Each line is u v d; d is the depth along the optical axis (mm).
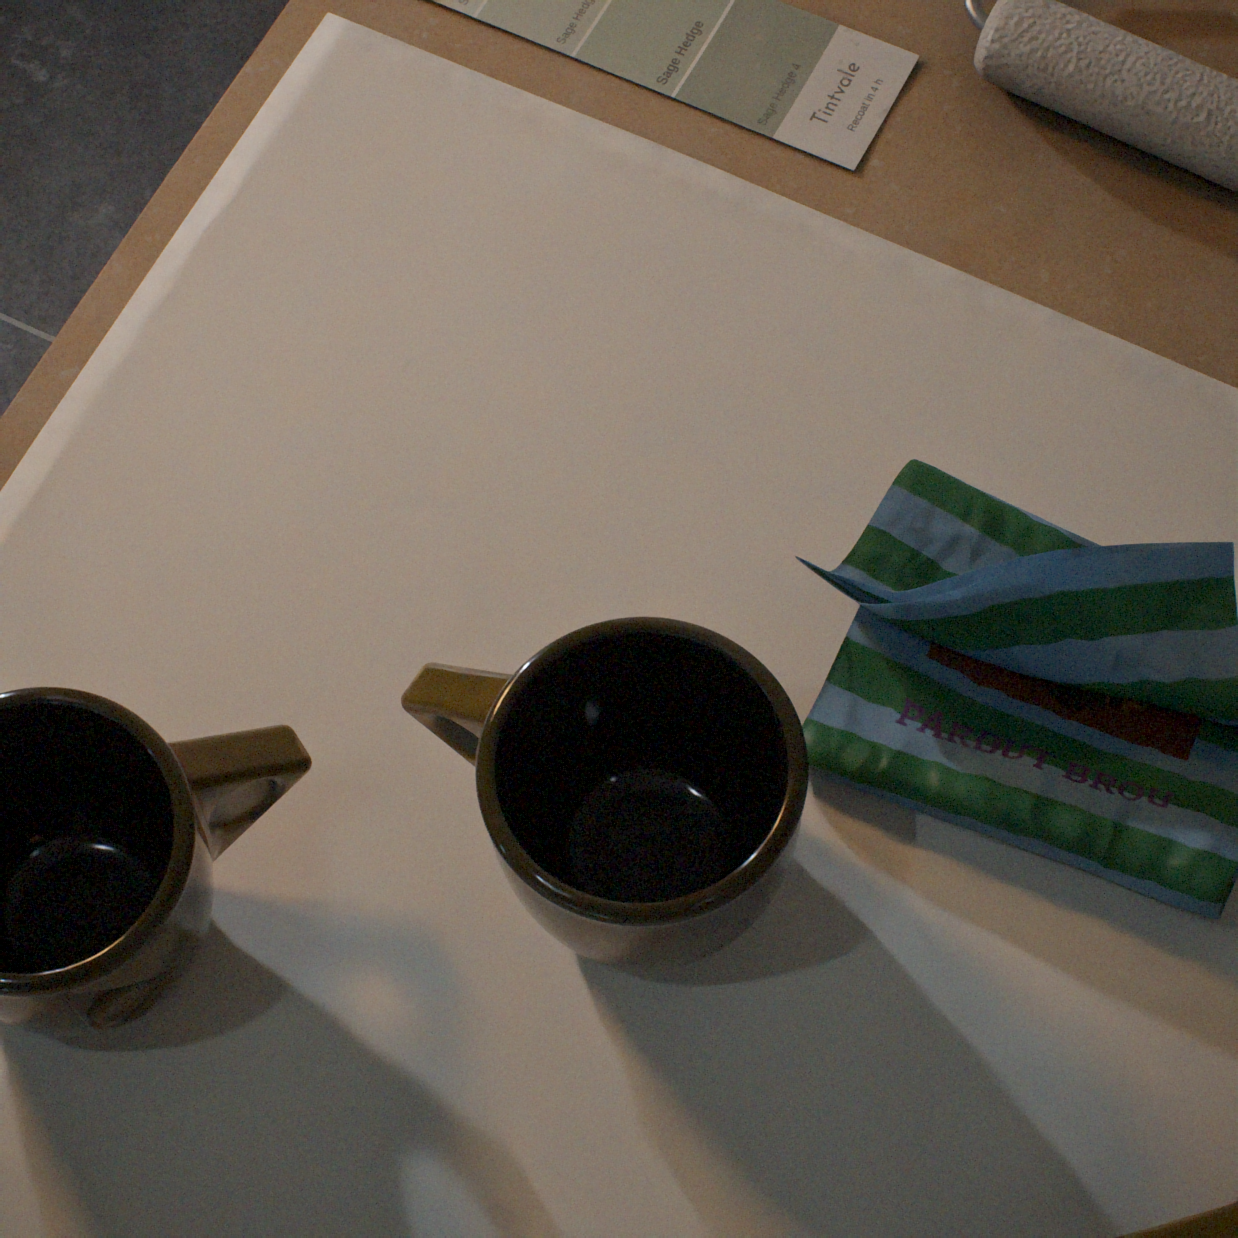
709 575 877
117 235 1880
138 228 937
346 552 884
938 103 948
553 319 917
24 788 821
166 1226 798
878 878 835
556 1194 799
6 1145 809
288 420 905
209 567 884
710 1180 799
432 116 952
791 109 948
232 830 816
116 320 923
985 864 836
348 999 824
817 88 951
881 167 938
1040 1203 793
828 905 832
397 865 841
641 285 921
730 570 878
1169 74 910
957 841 839
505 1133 806
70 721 790
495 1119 808
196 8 1957
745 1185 798
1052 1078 808
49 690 783
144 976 772
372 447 900
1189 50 955
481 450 898
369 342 916
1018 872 834
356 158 946
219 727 861
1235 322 910
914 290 918
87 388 912
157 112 1921
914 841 839
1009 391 901
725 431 898
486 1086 812
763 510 886
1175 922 826
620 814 837
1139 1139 799
